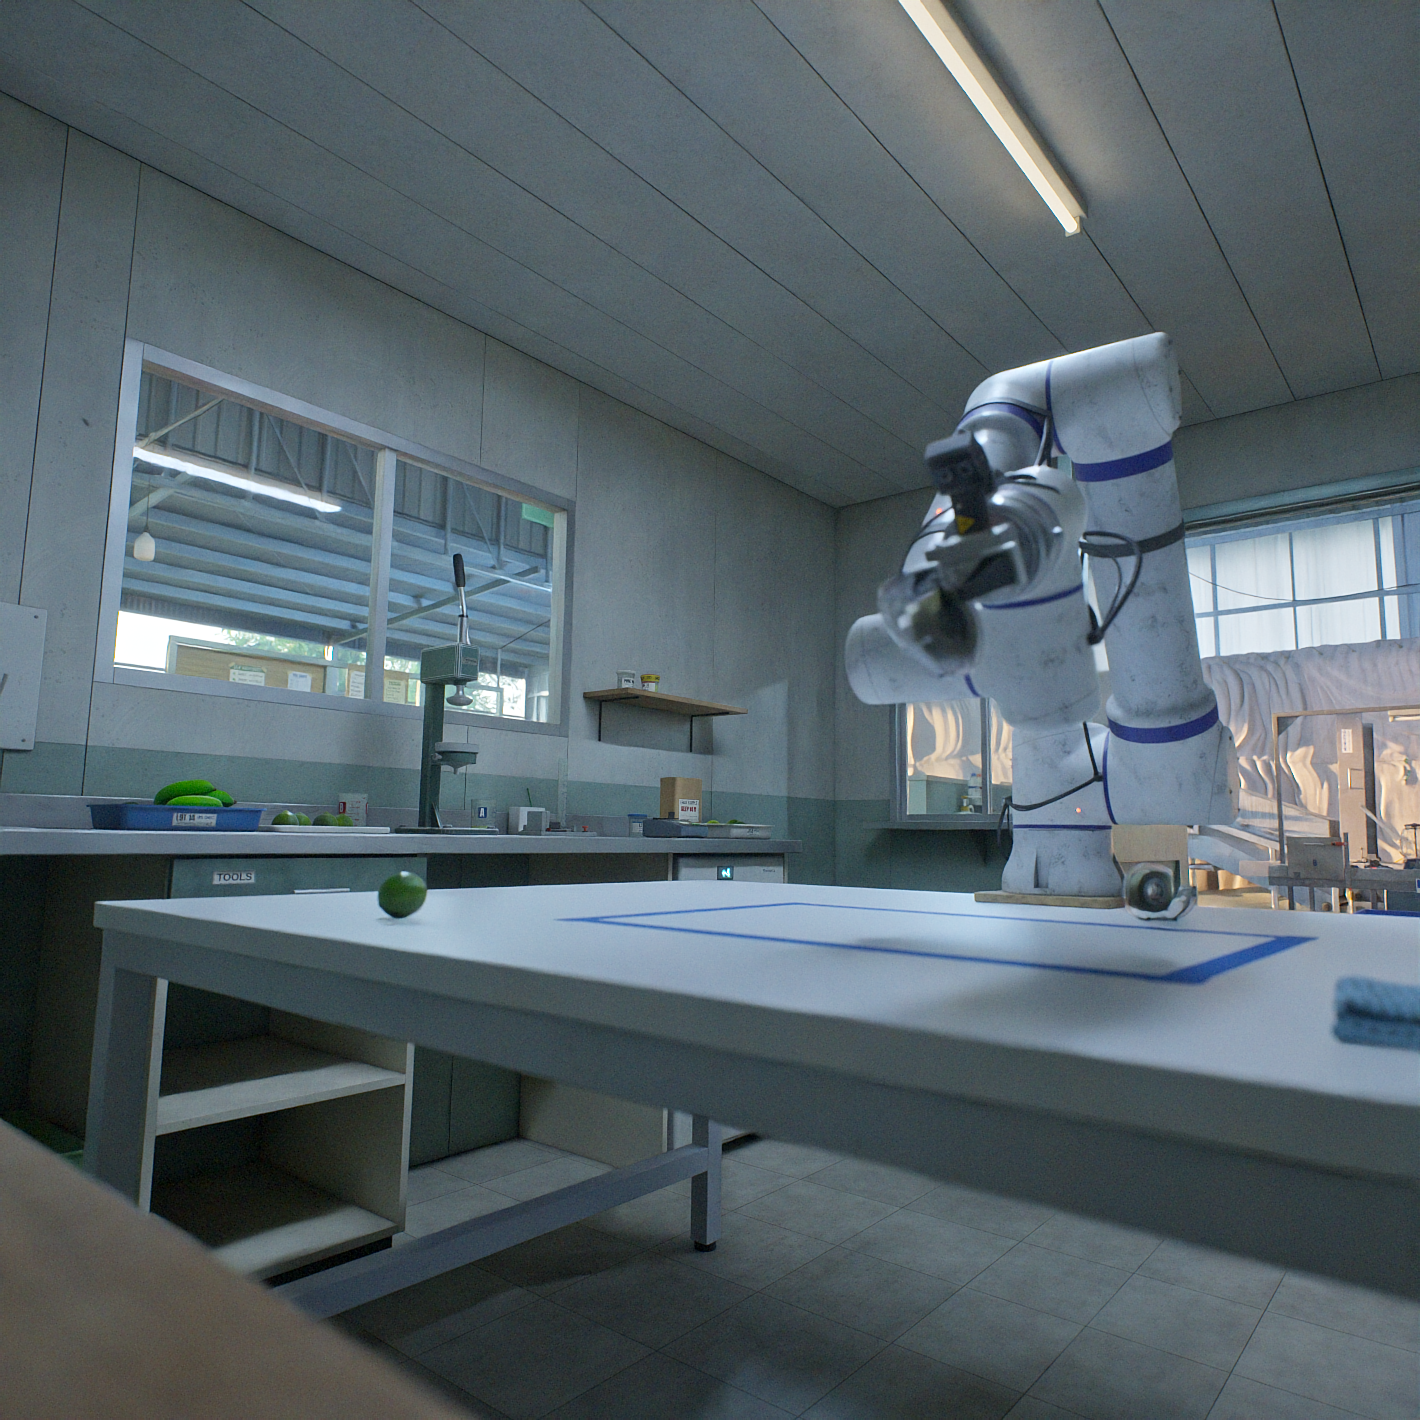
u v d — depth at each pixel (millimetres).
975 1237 2241
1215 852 8929
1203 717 1463
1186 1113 444
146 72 2014
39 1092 1945
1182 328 2947
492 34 1904
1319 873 6043
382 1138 2037
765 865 2991
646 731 3496
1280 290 2737
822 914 1312
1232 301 2797
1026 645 956
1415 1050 493
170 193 2331
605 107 2090
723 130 2156
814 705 4358
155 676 2232
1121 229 2477
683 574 3714
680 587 3695
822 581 4478
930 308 2859
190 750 2283
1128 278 2691
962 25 1843
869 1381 1638
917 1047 532
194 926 1121
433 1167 2649
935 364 3195
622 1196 1950
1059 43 1903
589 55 1951
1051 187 2268
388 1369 285
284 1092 1856
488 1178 2572
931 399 3450
